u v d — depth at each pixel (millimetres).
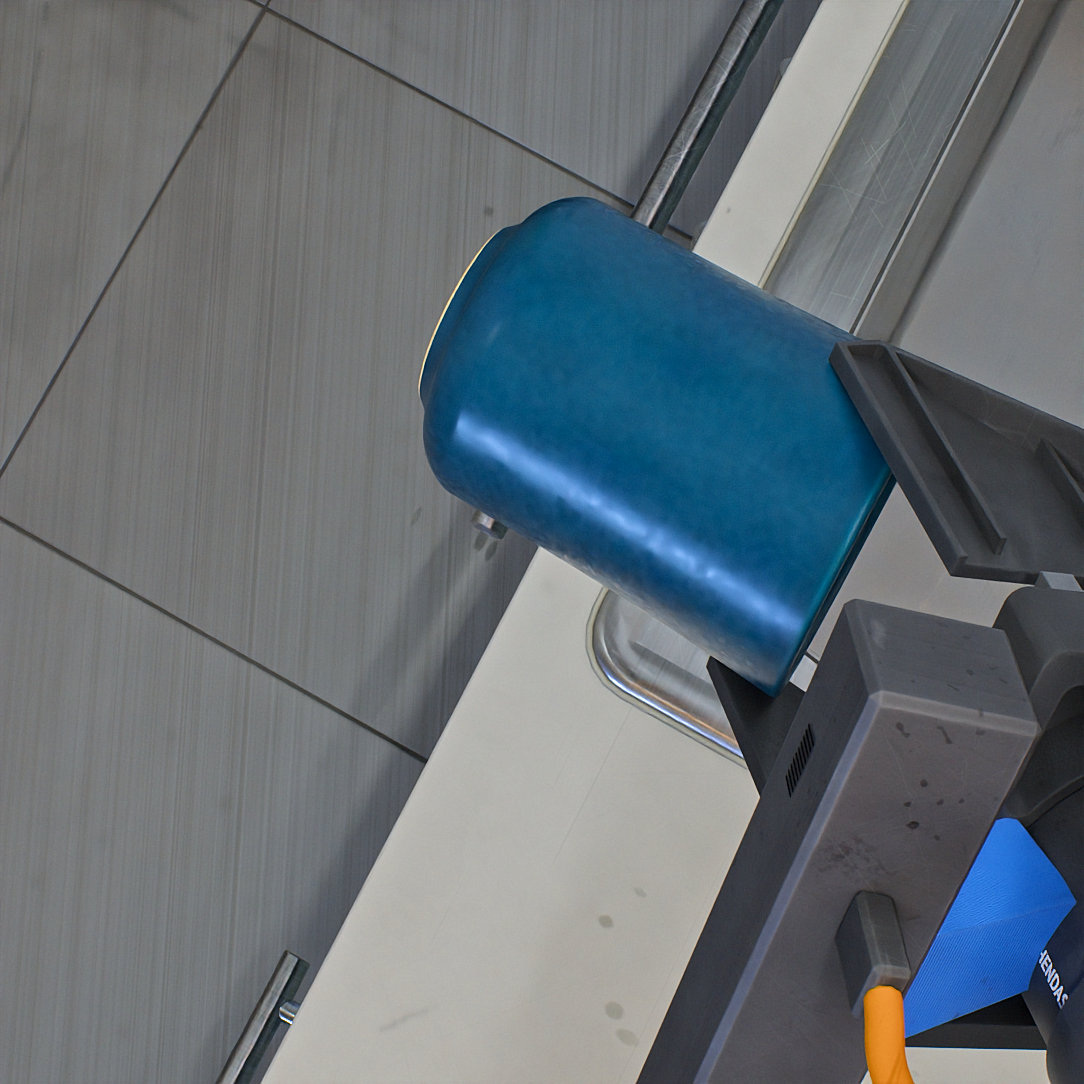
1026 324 1112
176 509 1756
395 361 1778
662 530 482
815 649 1082
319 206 1801
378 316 1785
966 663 364
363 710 1729
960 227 1120
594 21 1831
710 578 482
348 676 1733
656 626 828
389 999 806
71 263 1793
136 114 1815
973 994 409
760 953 381
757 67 1824
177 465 1762
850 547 469
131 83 1820
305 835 1711
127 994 1689
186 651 1736
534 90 1820
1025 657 406
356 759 1722
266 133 1812
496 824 817
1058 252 1118
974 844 369
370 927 810
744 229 858
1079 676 404
